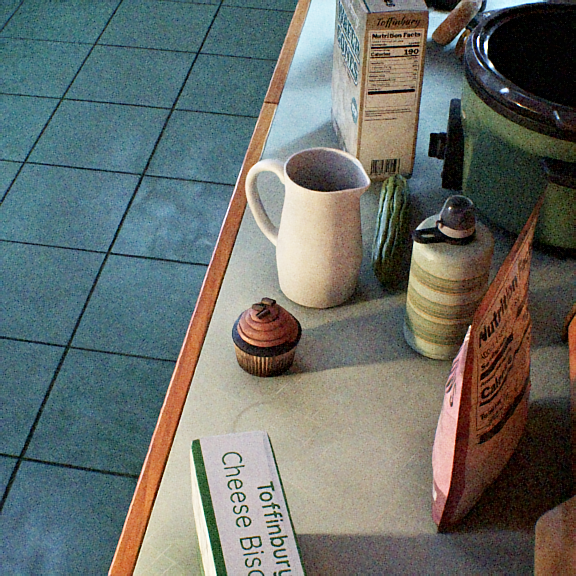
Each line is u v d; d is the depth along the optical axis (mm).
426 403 1063
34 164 2913
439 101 1466
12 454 2181
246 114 3110
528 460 1012
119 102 3144
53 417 2258
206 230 2721
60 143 2987
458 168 1257
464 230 1029
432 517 961
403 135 1289
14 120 3068
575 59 1308
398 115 1271
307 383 1080
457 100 1281
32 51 3357
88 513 2081
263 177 1327
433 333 1084
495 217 1227
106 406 2285
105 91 3187
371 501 975
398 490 984
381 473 998
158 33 3448
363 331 1135
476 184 1232
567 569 922
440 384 1082
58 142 2990
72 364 2372
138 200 2805
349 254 1124
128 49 3371
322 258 1114
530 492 984
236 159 2947
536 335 1137
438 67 1532
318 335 1130
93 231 2709
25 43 3394
